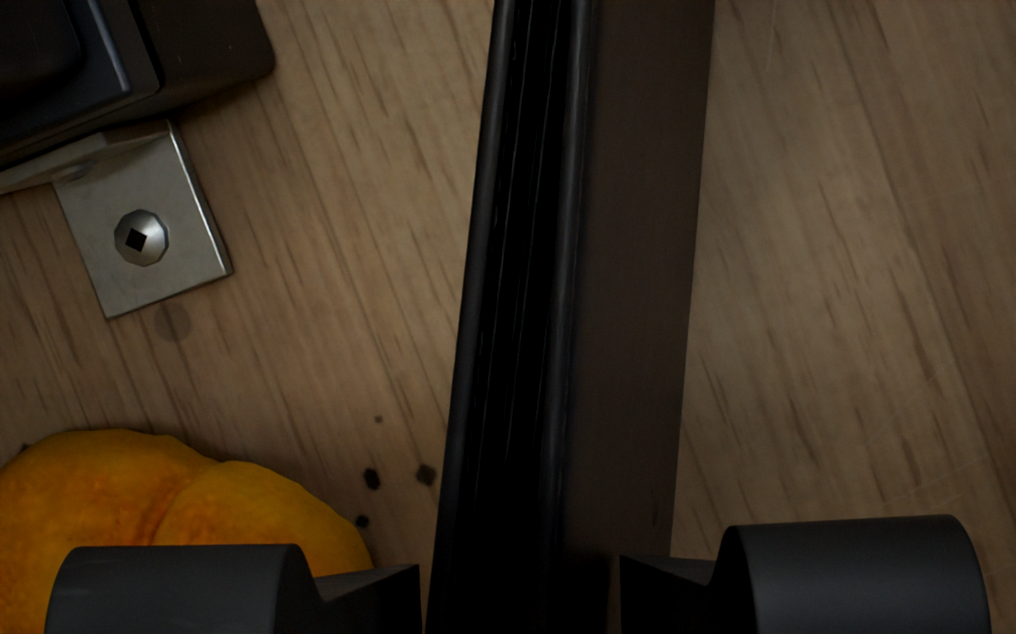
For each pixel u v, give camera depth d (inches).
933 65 10.85
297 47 11.69
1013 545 11.20
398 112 11.61
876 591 6.51
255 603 6.56
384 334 11.87
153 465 11.49
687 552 11.66
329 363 11.99
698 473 11.56
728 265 11.31
